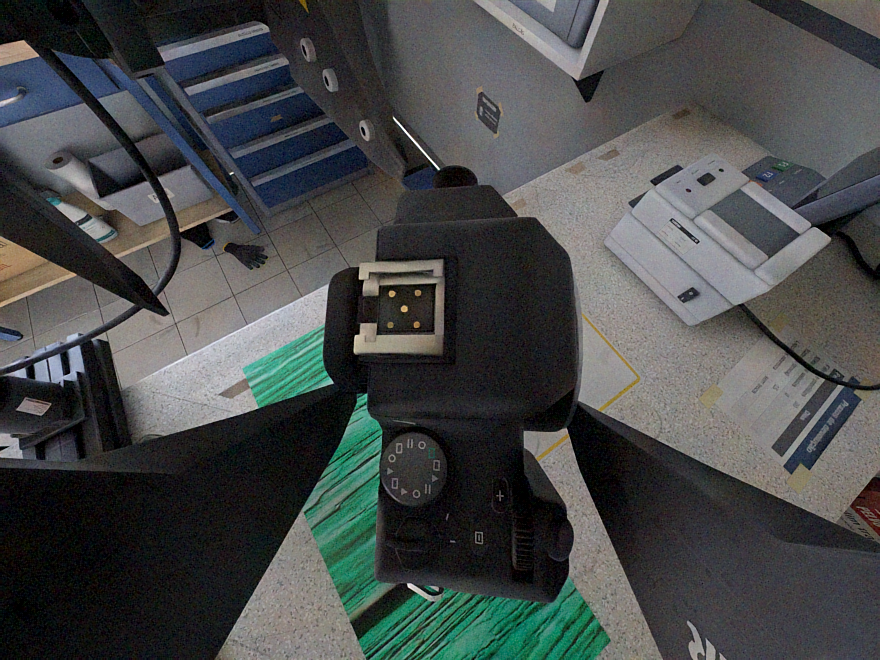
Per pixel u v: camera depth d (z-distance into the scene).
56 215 0.073
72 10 0.078
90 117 1.328
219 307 1.489
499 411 0.059
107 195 1.244
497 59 1.077
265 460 0.057
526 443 0.391
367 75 0.093
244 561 0.056
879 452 0.399
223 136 1.263
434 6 1.202
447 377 0.059
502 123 1.218
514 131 1.186
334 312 0.075
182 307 1.484
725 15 0.576
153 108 1.037
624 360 0.437
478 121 1.335
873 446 0.401
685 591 0.051
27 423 0.316
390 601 0.326
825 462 0.392
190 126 1.496
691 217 0.376
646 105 0.763
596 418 0.079
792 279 0.499
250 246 1.584
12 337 1.370
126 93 1.331
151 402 0.399
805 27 0.509
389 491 0.074
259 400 0.402
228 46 1.062
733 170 0.400
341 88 0.101
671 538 0.055
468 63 1.206
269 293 1.525
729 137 0.629
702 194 0.382
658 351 0.445
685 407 0.414
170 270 0.256
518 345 0.059
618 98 0.809
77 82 0.159
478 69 1.177
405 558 0.071
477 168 1.527
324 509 0.357
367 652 0.310
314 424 0.072
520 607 0.327
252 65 1.121
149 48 0.088
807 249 0.353
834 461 0.393
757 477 0.383
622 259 0.491
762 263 0.347
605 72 0.803
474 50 1.145
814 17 0.497
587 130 0.929
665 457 0.060
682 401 0.417
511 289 0.060
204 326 1.449
